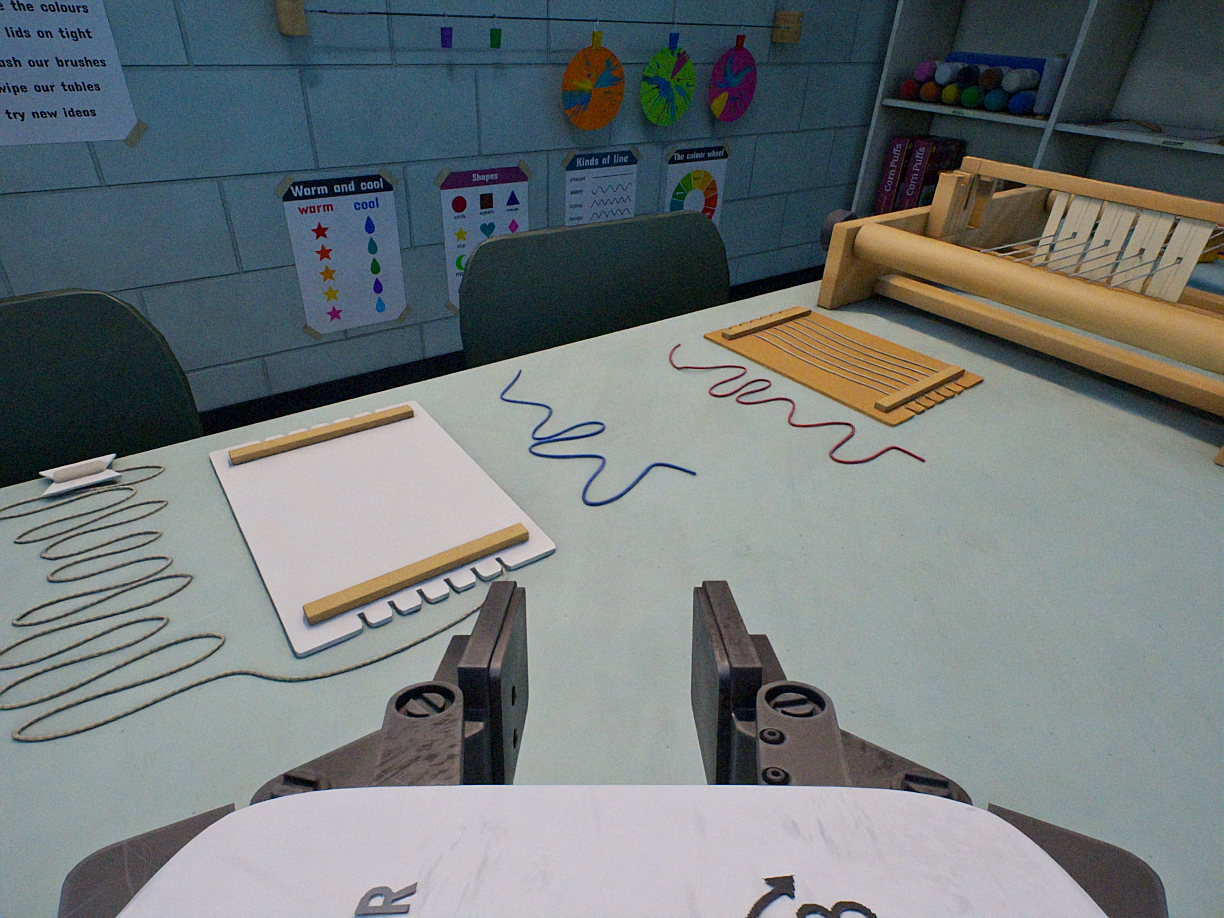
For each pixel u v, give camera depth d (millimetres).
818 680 324
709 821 76
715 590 149
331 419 501
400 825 76
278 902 66
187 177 1407
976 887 68
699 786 83
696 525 417
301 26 1334
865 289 750
